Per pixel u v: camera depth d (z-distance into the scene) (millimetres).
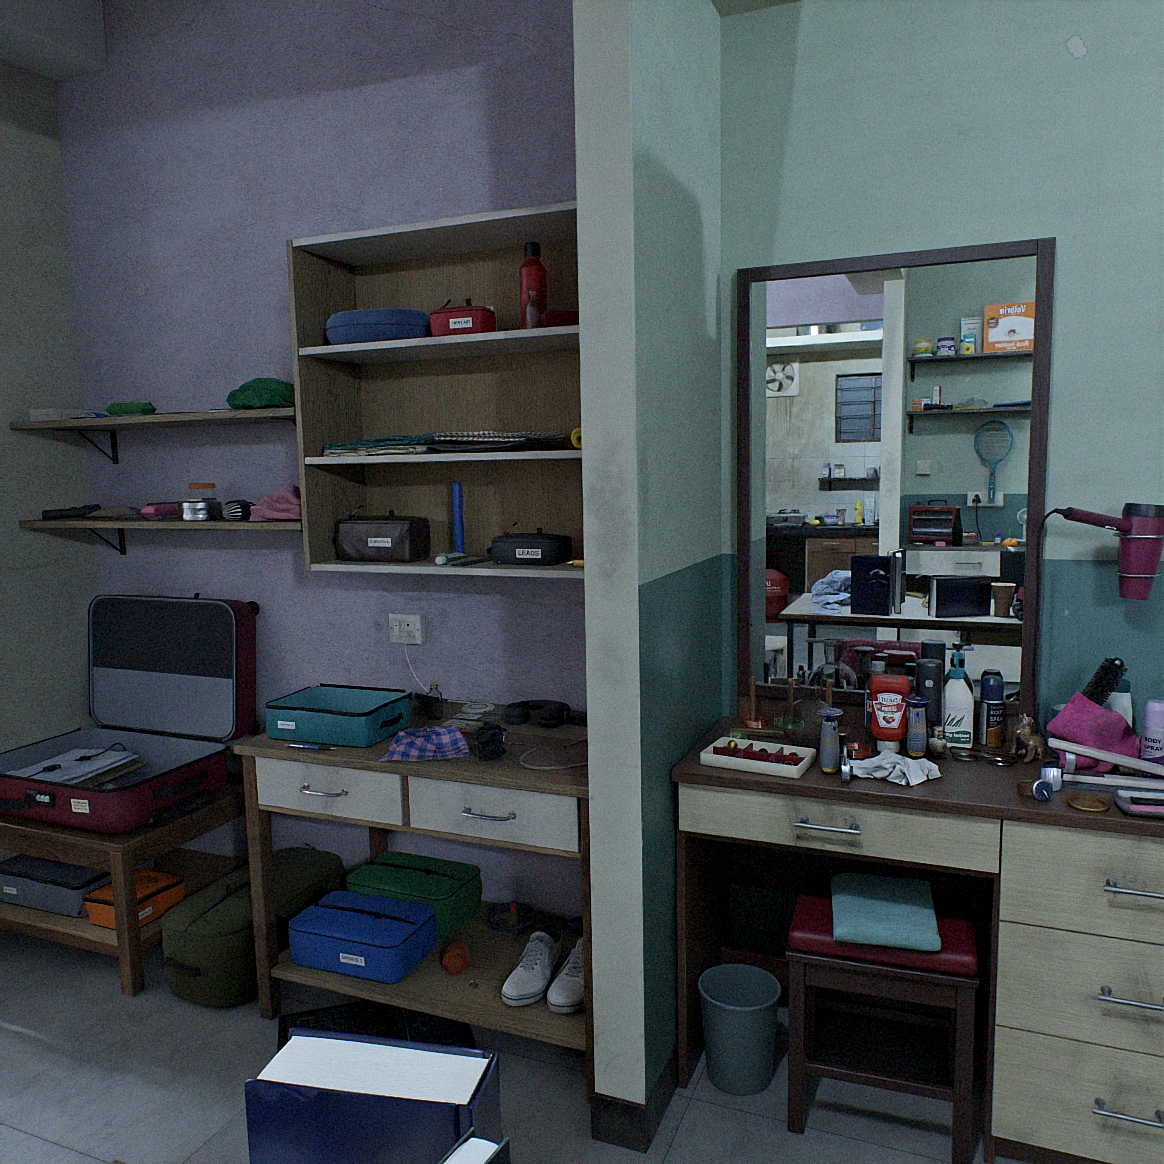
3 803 2527
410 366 2569
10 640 2860
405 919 2333
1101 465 1968
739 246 2198
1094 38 1880
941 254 1993
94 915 2554
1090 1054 1701
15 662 2877
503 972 2289
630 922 1821
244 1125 1964
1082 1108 1718
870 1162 1825
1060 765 1878
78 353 3048
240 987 2377
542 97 2338
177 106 2773
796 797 1853
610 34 1623
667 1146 1879
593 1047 1984
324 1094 593
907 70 2016
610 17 1619
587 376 1716
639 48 1649
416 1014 2343
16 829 2551
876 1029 2250
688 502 2021
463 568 2283
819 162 2108
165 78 2777
